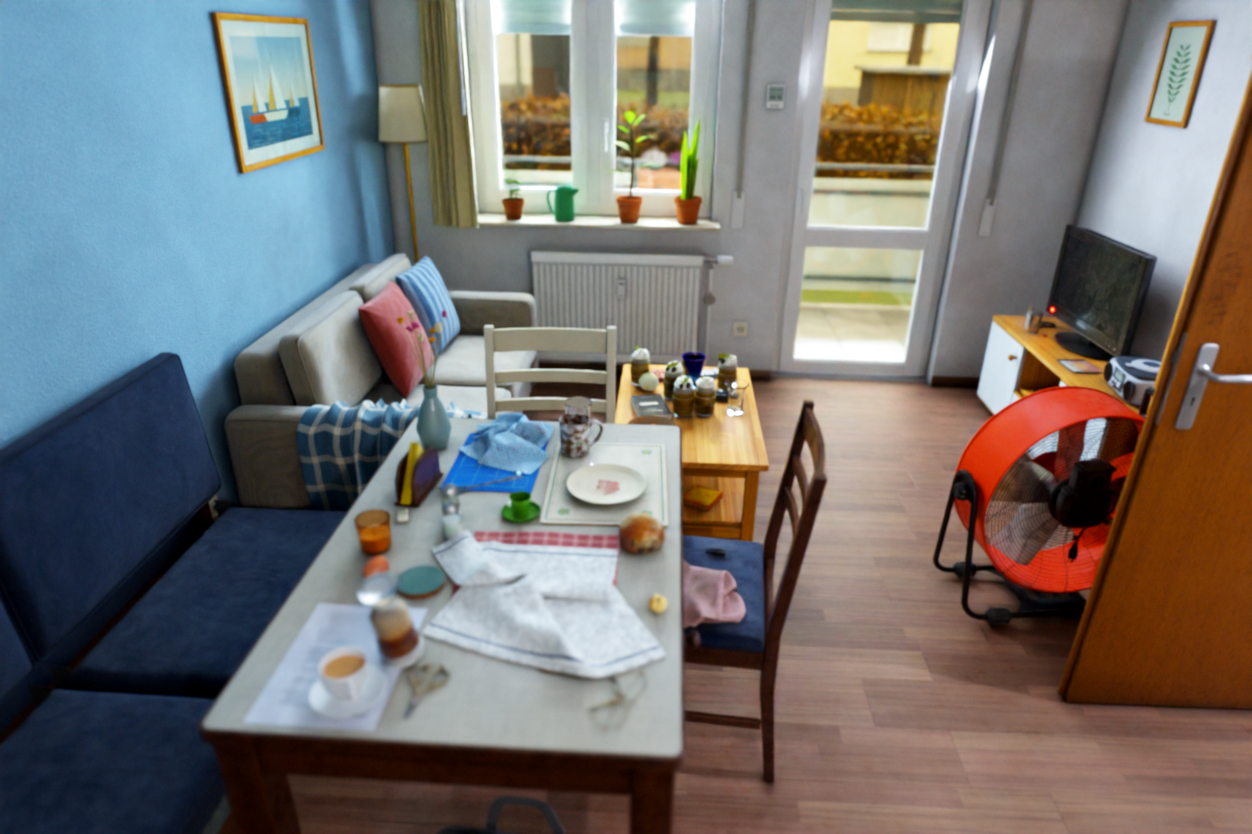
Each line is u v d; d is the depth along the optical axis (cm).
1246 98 162.4
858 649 249.4
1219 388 186.0
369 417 258.3
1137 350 347.6
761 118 391.7
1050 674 240.1
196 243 247.4
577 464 201.7
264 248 289.7
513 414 221.7
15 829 139.7
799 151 406.9
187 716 164.3
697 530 287.5
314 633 143.0
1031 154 391.8
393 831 188.9
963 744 215.4
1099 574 212.8
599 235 420.7
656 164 397.7
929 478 349.8
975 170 396.5
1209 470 195.2
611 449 209.4
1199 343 181.7
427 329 347.1
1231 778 205.3
